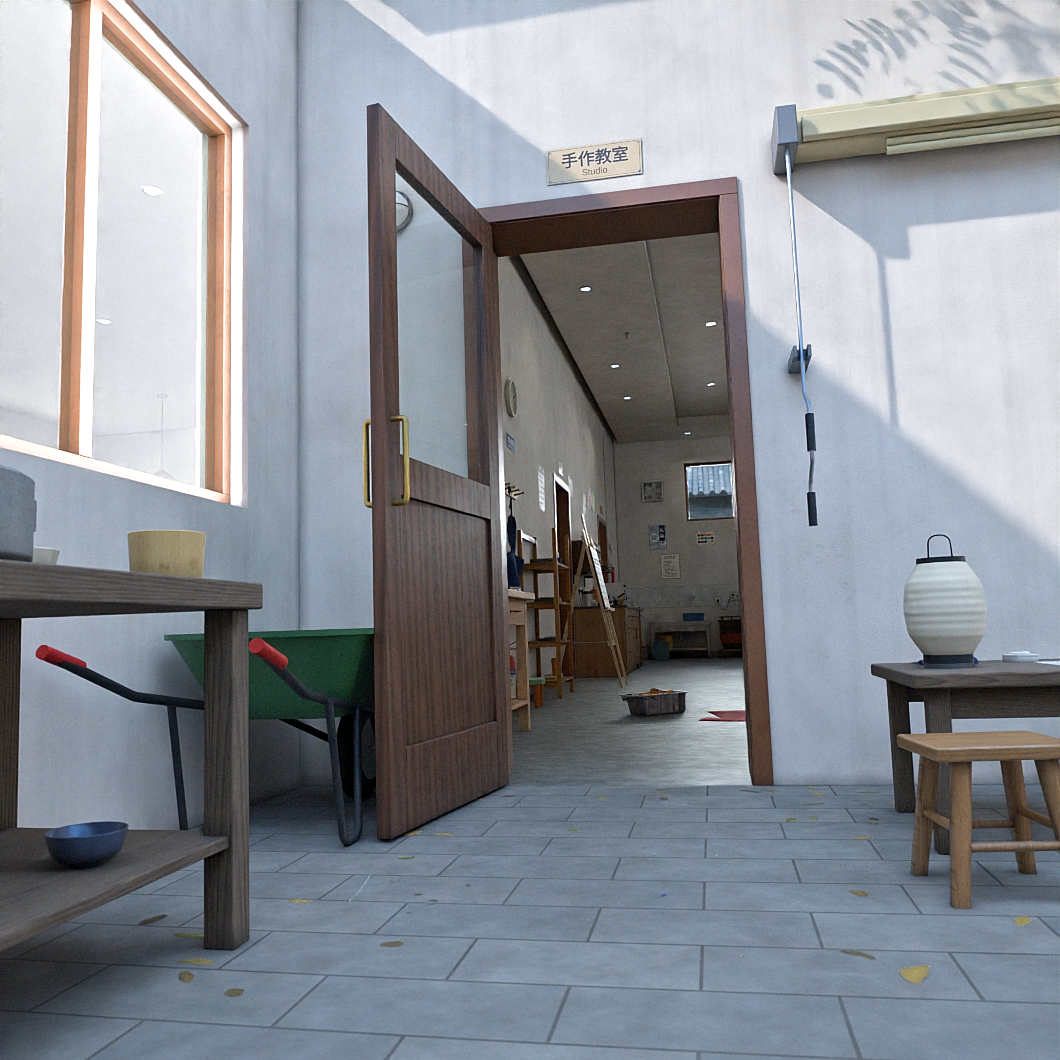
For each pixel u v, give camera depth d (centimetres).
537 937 163.1
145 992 142.7
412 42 362.3
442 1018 129.9
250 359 319.7
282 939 166.3
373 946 161.1
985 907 170.5
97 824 151.5
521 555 747.8
